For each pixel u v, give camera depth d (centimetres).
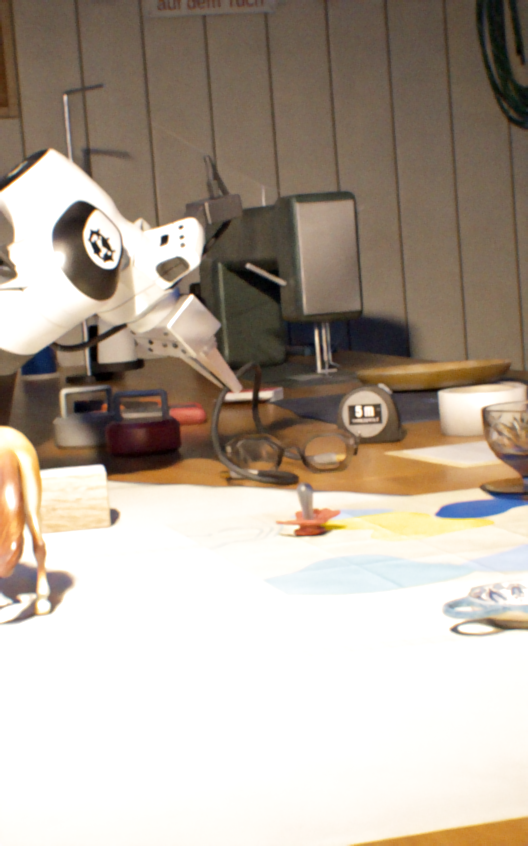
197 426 258.1
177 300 187.7
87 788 87.0
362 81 437.1
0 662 115.7
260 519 166.5
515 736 90.3
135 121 423.8
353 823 78.8
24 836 80.6
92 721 99.3
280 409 274.4
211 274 367.5
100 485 168.3
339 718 96.1
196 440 239.5
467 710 95.8
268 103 431.5
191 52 426.1
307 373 343.3
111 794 85.7
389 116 439.3
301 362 375.1
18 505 125.5
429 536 150.3
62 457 231.4
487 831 76.7
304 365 365.5
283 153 433.2
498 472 186.6
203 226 190.6
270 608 126.1
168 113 425.6
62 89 419.1
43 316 174.6
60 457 231.6
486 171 446.4
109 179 423.0
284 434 238.7
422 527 155.1
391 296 442.1
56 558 153.9
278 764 88.5
